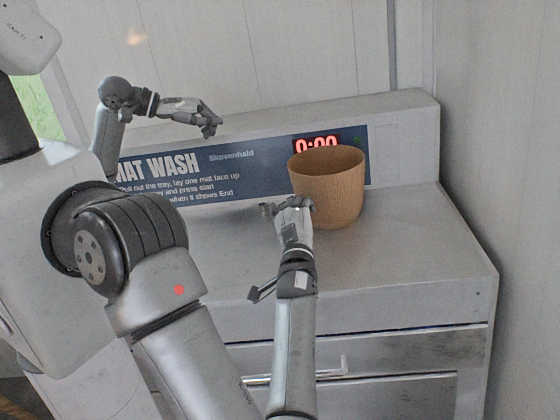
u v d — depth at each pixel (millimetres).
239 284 902
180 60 1264
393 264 880
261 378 887
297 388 557
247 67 1266
